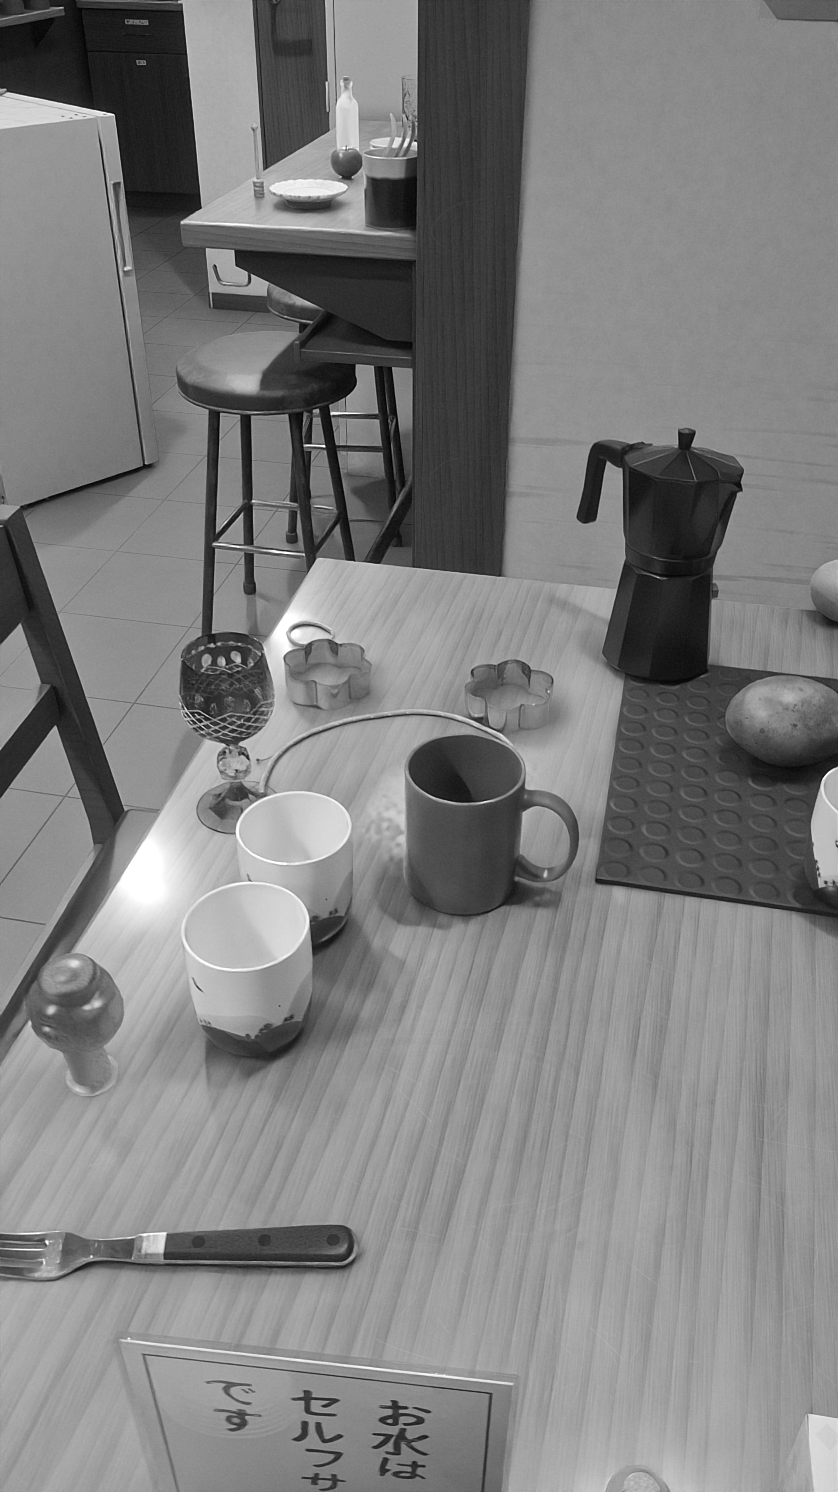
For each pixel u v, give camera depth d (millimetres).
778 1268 613
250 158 4131
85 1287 602
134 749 2198
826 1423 470
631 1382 566
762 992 765
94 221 2832
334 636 1118
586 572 2067
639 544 1006
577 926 813
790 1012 752
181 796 925
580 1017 747
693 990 766
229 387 2109
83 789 1325
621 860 862
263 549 2339
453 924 813
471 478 1999
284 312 2581
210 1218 633
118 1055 721
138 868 857
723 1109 692
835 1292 602
